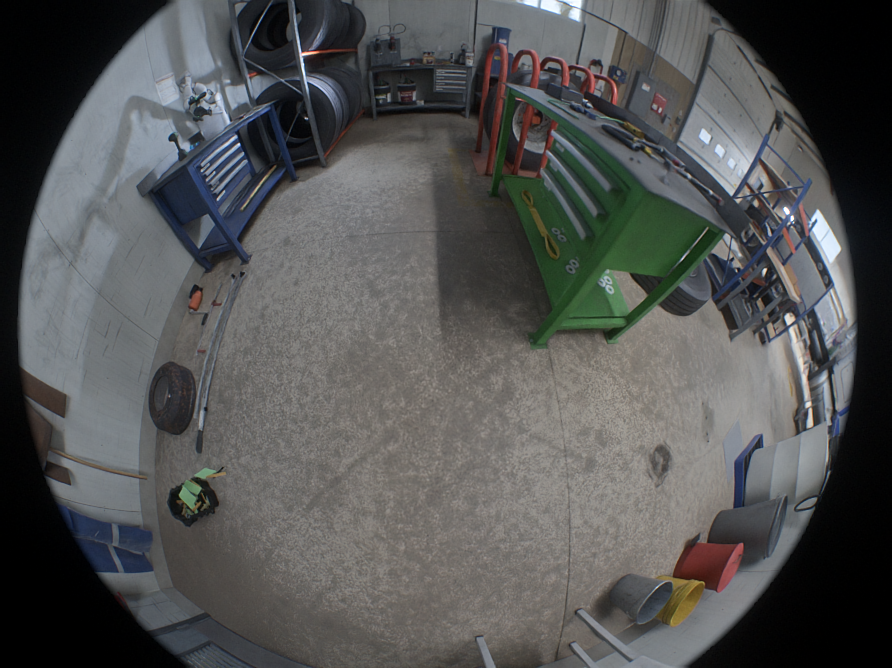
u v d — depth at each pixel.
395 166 1.974
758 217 1.411
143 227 0.680
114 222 0.411
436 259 1.392
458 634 0.471
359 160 2.077
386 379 1.060
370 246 1.442
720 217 0.394
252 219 1.671
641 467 0.823
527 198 1.437
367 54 2.124
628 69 1.712
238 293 1.281
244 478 0.783
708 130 1.822
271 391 1.004
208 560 0.473
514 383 1.058
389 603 0.565
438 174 1.890
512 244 1.473
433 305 1.243
